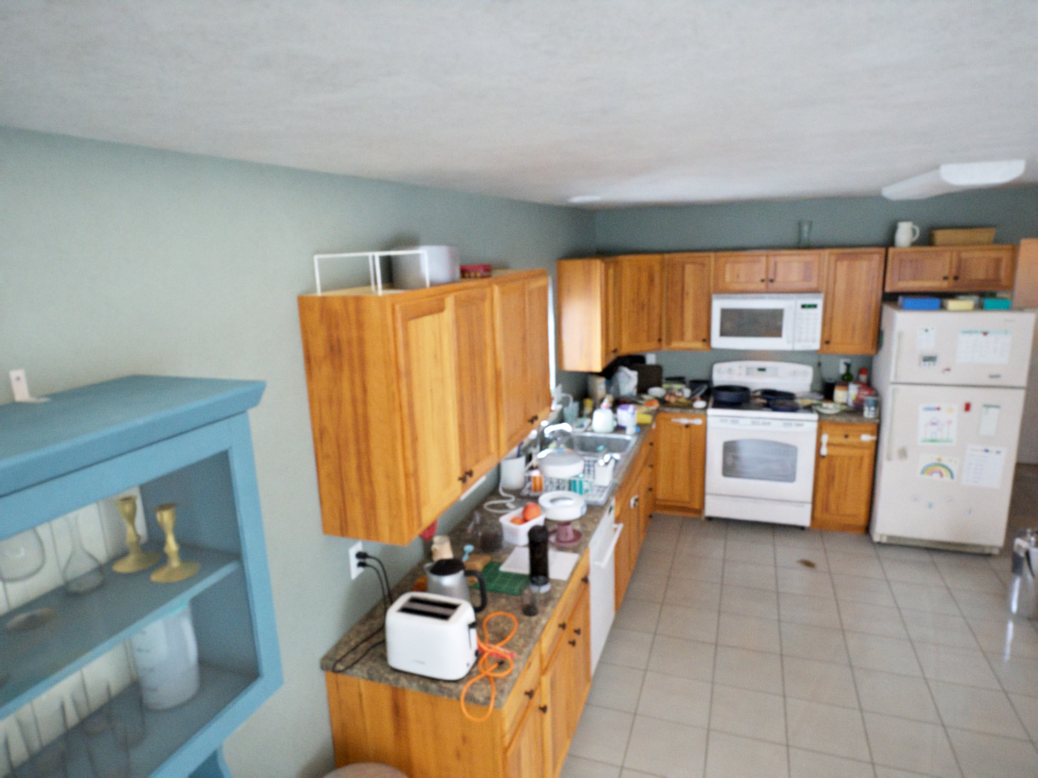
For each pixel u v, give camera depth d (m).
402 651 1.981
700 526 5.026
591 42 0.785
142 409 1.084
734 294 4.831
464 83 0.963
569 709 2.676
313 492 2.025
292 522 1.936
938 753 2.777
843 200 4.831
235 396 1.217
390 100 1.058
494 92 1.028
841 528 4.846
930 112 1.349
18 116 1.077
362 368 1.888
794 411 4.735
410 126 1.295
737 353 5.330
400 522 1.962
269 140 1.399
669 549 4.674
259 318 1.769
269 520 1.841
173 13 0.641
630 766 2.767
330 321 1.889
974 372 4.131
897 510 4.467
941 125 1.527
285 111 1.113
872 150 1.965
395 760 2.096
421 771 2.068
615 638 3.657
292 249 1.884
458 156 1.764
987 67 0.981
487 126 1.326
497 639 2.160
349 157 1.707
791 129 1.506
